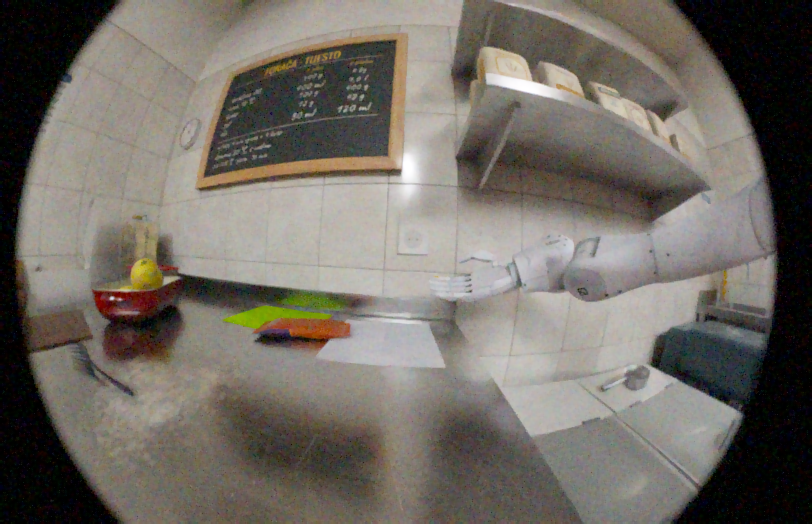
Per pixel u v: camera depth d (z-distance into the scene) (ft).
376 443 0.466
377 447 0.451
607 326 1.627
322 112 1.770
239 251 1.936
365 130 1.740
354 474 0.355
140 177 1.604
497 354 1.746
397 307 1.737
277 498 0.244
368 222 1.812
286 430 0.461
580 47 0.870
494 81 0.794
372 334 1.333
